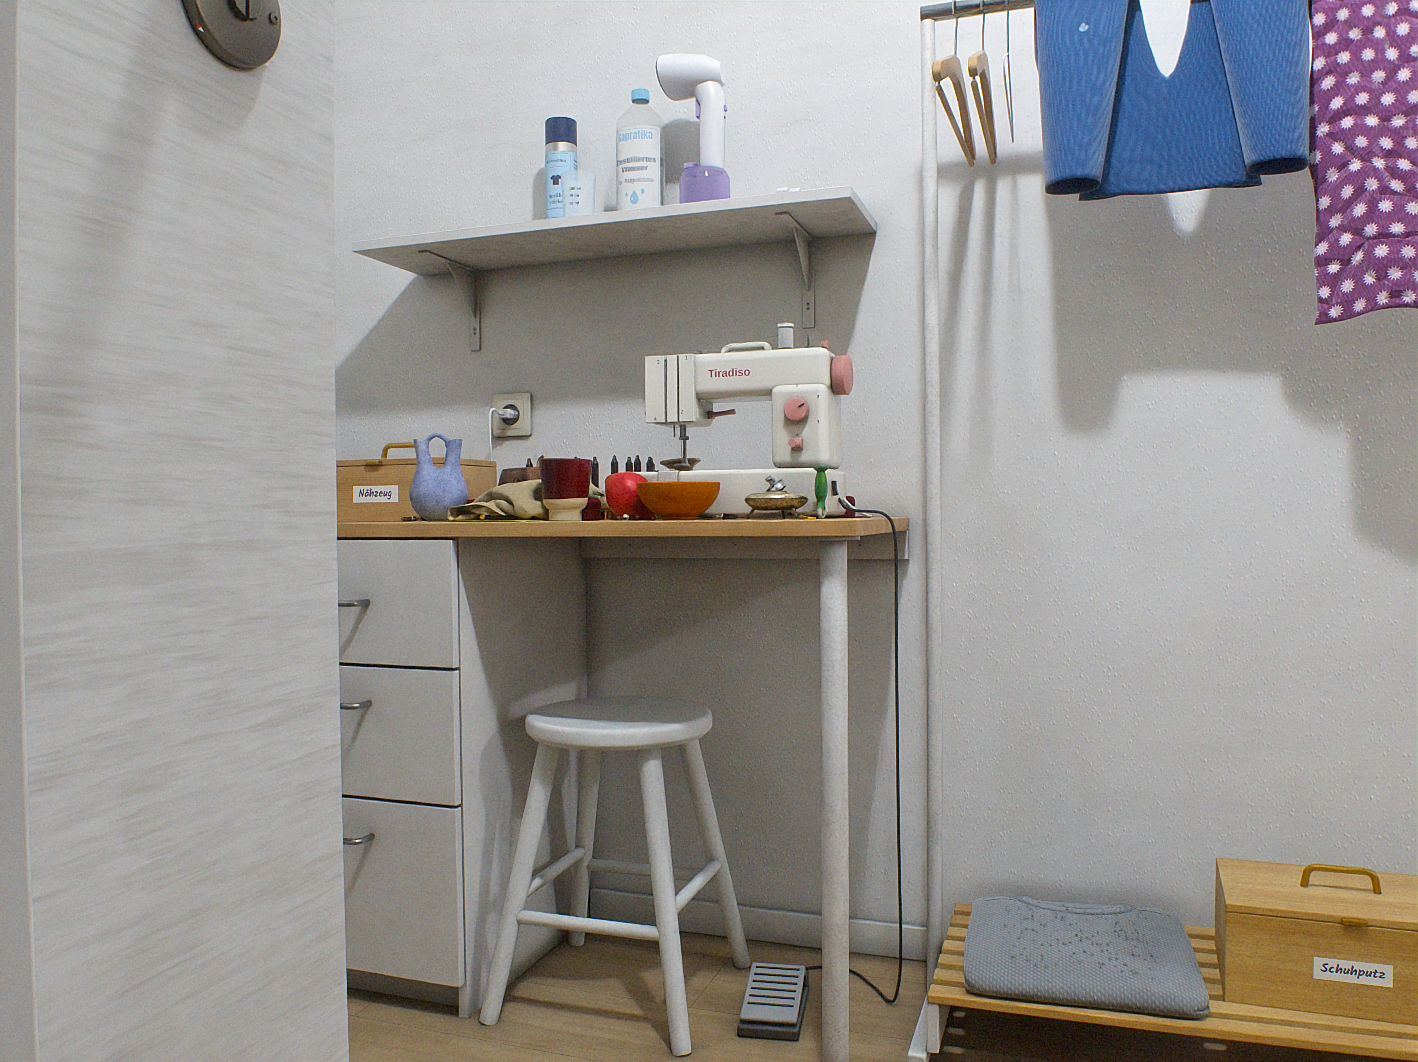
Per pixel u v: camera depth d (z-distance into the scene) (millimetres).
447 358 2076
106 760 373
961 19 1743
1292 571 1596
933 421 1564
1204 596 1638
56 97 354
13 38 100
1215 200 1622
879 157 1792
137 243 387
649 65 1926
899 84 1779
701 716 1624
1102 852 1693
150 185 392
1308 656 1591
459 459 1657
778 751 1868
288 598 463
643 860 1956
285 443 461
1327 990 1324
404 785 1596
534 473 1672
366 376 2139
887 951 1798
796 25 1835
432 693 1577
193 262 412
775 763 1870
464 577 1591
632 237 1813
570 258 1958
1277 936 1345
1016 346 1724
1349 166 1374
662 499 1478
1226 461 1624
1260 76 1381
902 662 1794
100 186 371
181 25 405
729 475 1579
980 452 1746
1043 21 1487
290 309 464
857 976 1726
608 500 1570
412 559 1584
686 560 1919
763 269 1862
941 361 1764
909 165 1776
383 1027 1560
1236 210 1613
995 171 1730
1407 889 1398
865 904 1821
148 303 392
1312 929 1330
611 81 1952
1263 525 1609
